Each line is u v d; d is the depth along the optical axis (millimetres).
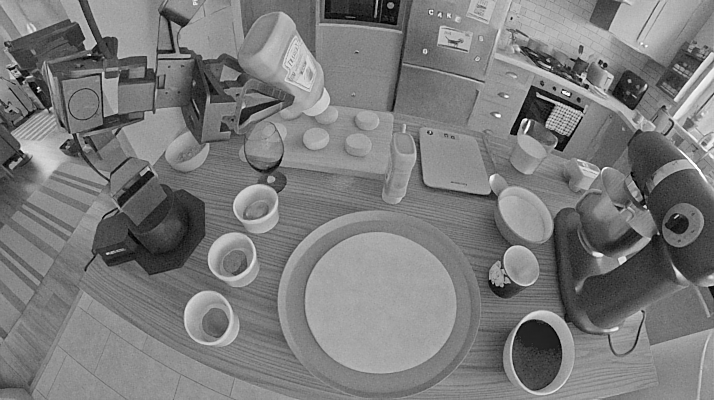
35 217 1270
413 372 355
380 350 369
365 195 569
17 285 897
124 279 380
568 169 656
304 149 615
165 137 1750
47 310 884
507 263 476
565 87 1464
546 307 428
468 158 649
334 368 352
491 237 527
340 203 551
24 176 1547
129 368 867
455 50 1452
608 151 1569
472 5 1184
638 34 1077
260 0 2739
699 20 778
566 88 1466
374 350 368
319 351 367
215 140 179
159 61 145
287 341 354
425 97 1776
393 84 1822
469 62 1493
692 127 1008
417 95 1776
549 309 425
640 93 1319
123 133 1293
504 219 473
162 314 359
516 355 336
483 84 1591
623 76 1397
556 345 341
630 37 1119
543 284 461
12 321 753
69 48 138
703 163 920
